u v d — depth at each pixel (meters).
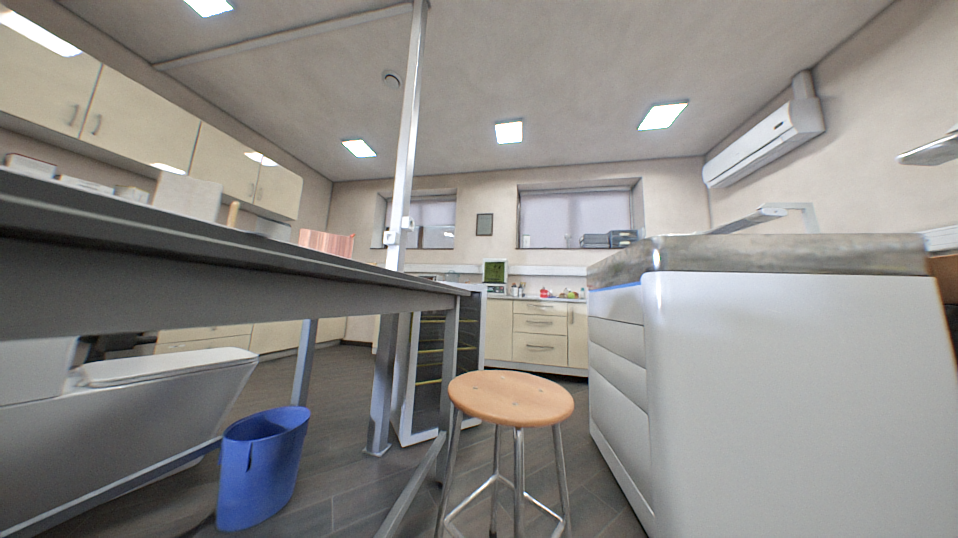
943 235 1.157
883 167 1.391
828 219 1.636
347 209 3.744
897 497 0.554
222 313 0.220
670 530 0.637
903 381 0.583
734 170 2.192
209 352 1.116
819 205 1.687
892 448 0.568
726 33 1.559
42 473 0.667
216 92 2.228
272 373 2.045
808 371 0.620
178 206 0.672
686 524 0.620
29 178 0.109
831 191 1.623
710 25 1.520
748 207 2.217
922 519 0.541
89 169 1.702
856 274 0.642
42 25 1.527
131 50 1.868
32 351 0.643
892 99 1.362
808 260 0.656
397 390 1.280
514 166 3.193
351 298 0.387
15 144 1.453
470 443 1.179
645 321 0.760
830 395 0.605
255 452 0.717
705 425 0.644
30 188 0.109
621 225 3.069
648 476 0.724
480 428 1.323
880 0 1.362
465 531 0.727
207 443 0.774
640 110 2.195
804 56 1.674
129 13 1.613
